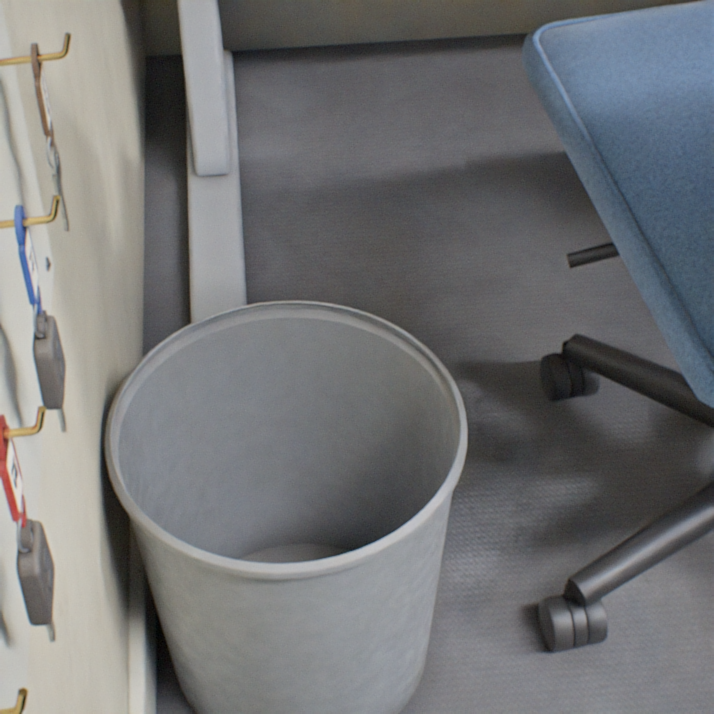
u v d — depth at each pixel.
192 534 1.412
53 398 0.691
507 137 1.938
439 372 1.256
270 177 1.889
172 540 1.129
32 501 0.748
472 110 1.977
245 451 1.399
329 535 1.483
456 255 1.787
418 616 1.270
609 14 1.321
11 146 0.761
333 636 1.197
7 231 0.731
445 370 1.245
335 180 1.883
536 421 1.608
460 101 1.991
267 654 1.210
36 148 0.976
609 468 1.563
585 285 1.750
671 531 1.385
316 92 2.007
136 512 1.148
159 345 1.265
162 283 1.760
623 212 1.144
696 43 1.259
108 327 1.340
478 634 1.427
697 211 1.123
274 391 1.362
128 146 1.687
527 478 1.555
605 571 1.370
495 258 1.783
